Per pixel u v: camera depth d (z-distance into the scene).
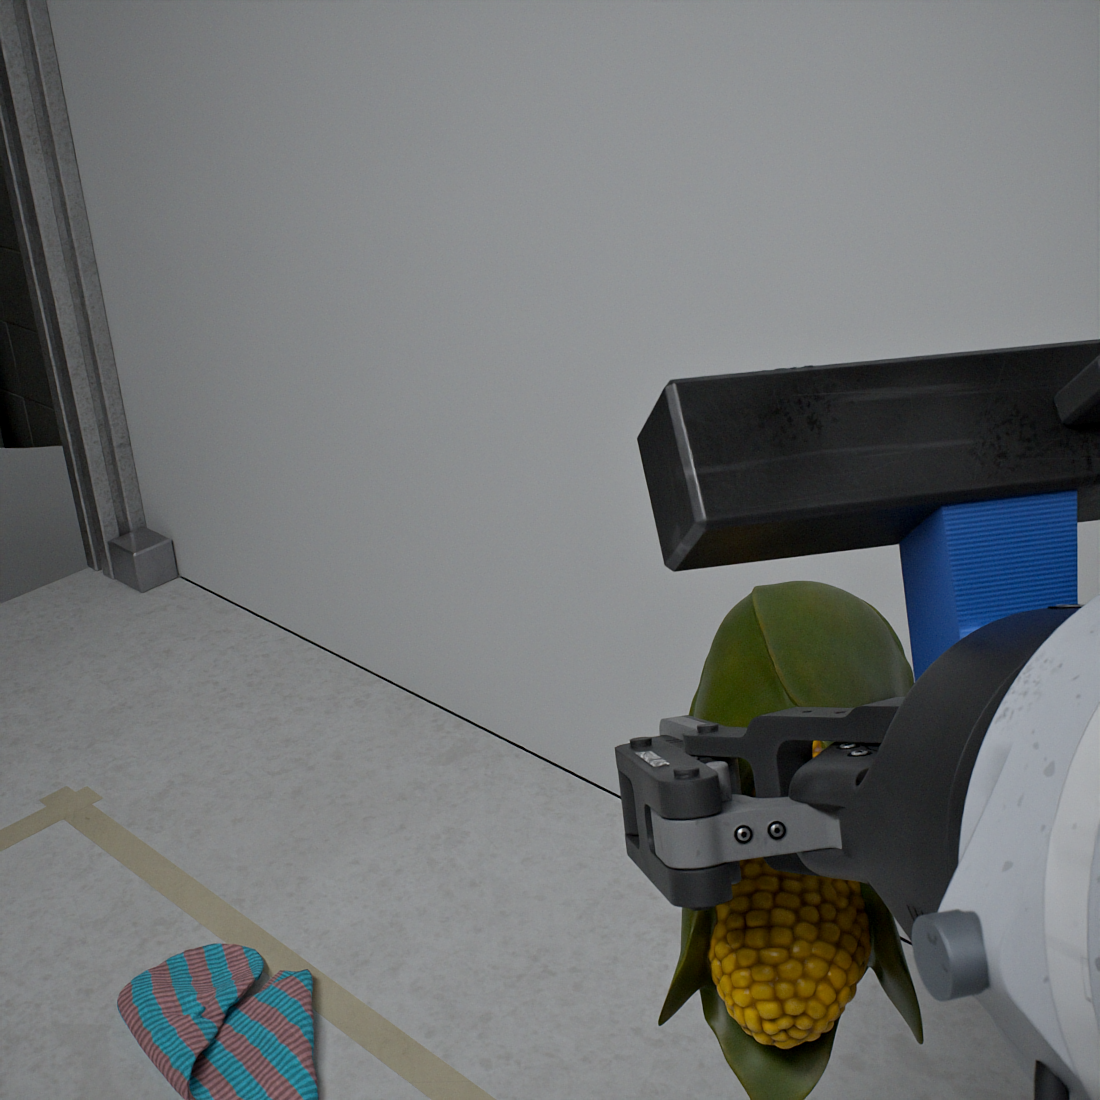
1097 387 0.267
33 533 1.969
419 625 0.993
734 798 0.295
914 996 0.340
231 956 0.791
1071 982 0.182
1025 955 0.187
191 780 0.948
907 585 0.293
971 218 0.605
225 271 1.006
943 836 0.237
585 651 0.879
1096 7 0.540
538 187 0.771
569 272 0.777
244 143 0.938
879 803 0.260
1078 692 0.198
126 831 0.903
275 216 0.943
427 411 0.904
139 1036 0.732
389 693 1.029
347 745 0.974
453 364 0.870
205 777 0.951
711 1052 0.715
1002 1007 0.194
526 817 0.892
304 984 0.755
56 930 0.825
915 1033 0.343
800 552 0.287
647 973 0.766
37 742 1.000
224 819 0.909
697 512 0.263
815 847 0.282
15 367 2.858
